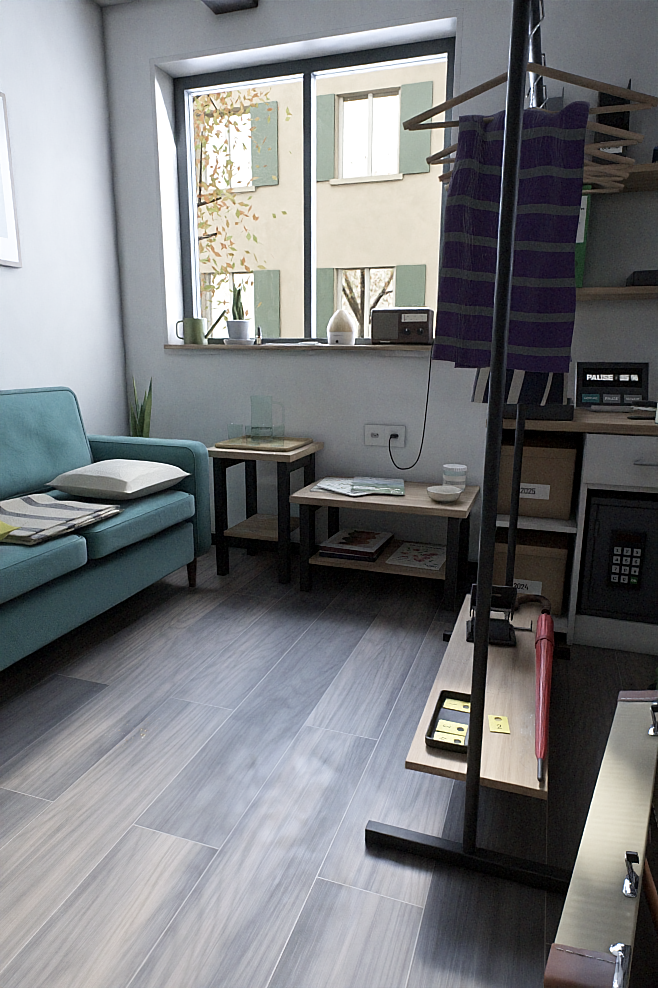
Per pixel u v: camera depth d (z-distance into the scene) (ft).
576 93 7.468
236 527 8.978
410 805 4.449
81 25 8.788
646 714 2.963
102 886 3.768
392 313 8.634
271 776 4.740
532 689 4.863
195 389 9.895
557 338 3.759
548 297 3.751
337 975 3.244
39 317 8.456
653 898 2.629
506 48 7.606
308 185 9.178
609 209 7.596
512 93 2.992
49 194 8.464
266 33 8.466
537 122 3.526
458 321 3.770
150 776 4.733
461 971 3.270
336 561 8.164
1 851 4.027
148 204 9.517
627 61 7.247
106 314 9.698
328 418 9.281
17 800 4.478
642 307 7.691
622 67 7.274
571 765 4.895
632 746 2.737
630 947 1.780
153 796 4.522
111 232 9.668
